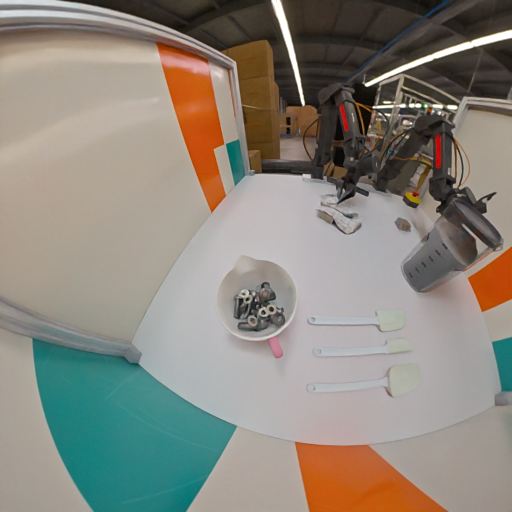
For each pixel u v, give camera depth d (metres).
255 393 0.179
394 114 1.172
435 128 0.167
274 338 0.170
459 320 0.165
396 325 0.208
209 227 0.461
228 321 0.203
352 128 0.318
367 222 0.423
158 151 0.234
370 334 0.217
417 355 0.163
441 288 0.234
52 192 0.065
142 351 0.216
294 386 0.182
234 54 0.851
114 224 0.185
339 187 0.412
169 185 0.299
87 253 0.139
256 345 0.233
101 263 0.167
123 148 0.156
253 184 0.654
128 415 0.068
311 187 0.598
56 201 0.074
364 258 0.331
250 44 0.732
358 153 0.335
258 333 0.213
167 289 0.318
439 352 0.147
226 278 0.234
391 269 0.300
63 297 0.095
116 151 0.145
